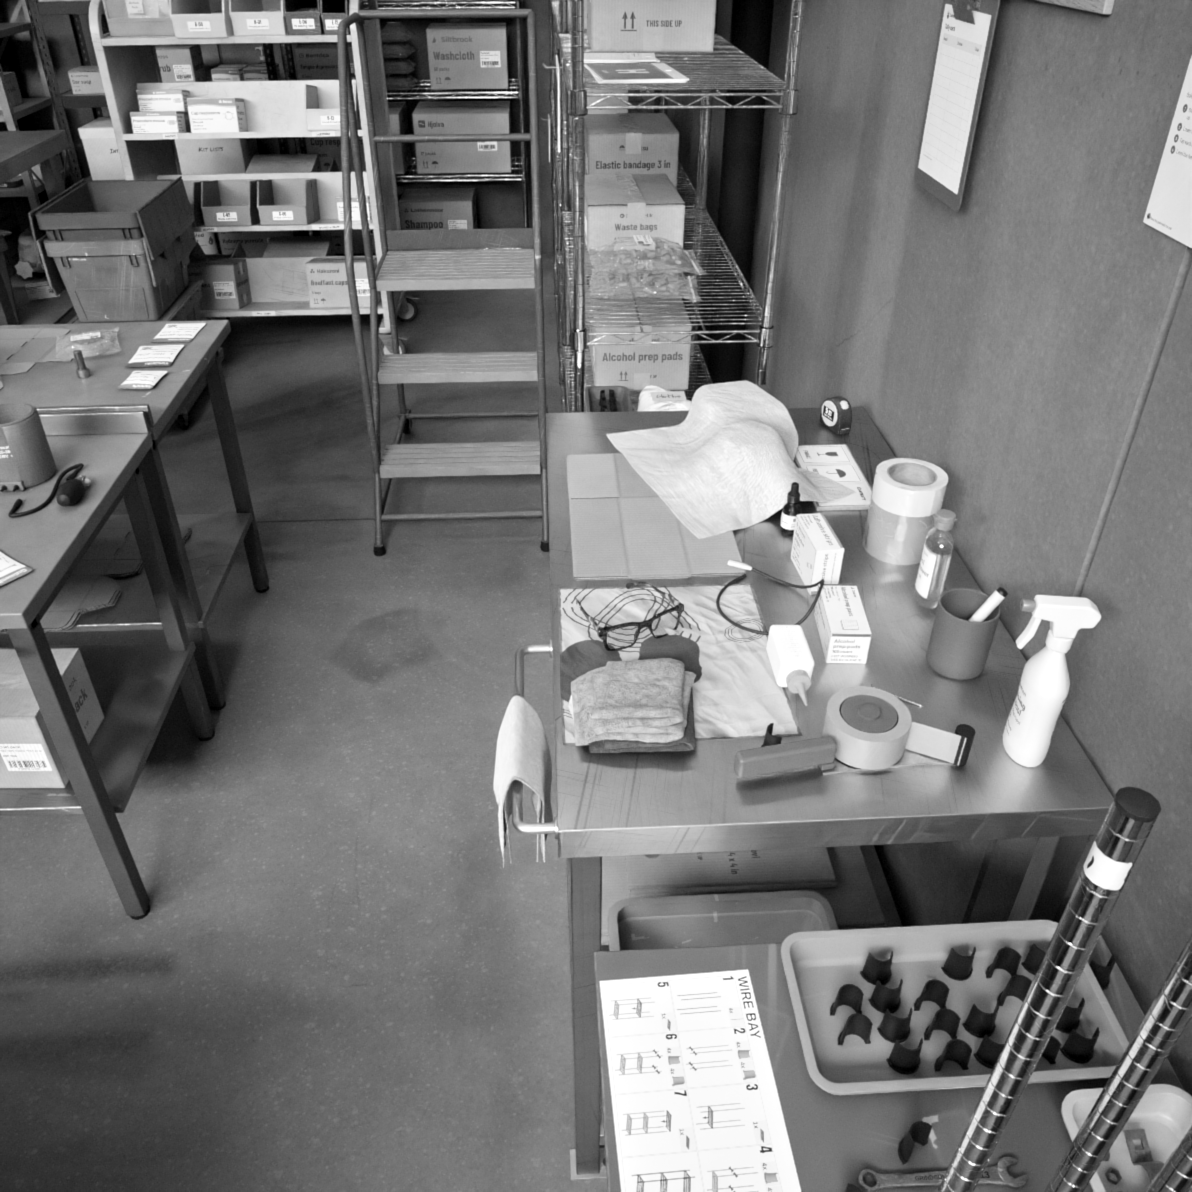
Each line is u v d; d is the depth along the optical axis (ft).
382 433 13.494
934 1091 3.548
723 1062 3.639
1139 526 3.924
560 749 4.329
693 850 4.060
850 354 7.603
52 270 12.307
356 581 10.594
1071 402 4.411
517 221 19.888
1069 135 4.343
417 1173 5.673
